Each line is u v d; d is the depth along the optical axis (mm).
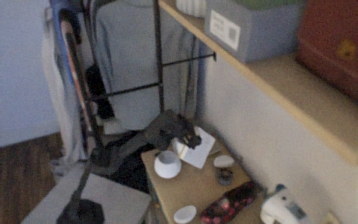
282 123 959
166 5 887
